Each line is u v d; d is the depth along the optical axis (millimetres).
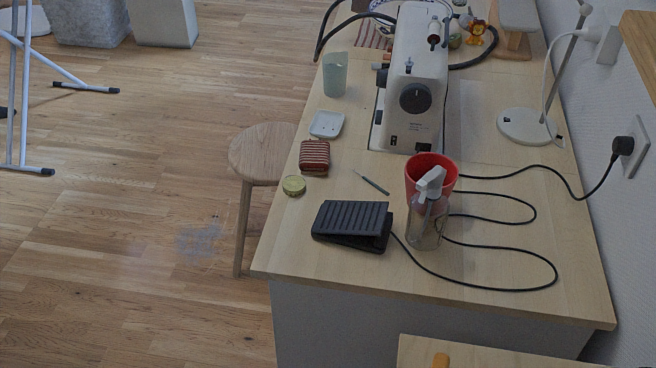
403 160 1216
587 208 1111
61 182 2221
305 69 2872
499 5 1559
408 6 1322
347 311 1047
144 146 2394
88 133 2458
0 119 2530
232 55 2971
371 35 1635
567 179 1175
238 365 1640
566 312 929
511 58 1535
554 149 1249
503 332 1005
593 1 1280
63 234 2016
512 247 1028
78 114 2563
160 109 2598
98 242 1989
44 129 2477
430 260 1009
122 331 1722
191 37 2992
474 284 970
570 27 1436
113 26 2950
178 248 1972
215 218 2082
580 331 962
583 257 1017
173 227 2046
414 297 961
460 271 991
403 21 1270
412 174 1103
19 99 2649
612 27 1059
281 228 1064
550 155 1233
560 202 1123
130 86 2740
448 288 963
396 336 1078
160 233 2024
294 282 994
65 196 2162
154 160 2326
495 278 980
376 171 1189
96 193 2176
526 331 990
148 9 2866
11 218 2073
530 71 1495
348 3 1795
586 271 993
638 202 924
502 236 1054
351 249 1027
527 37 1607
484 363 730
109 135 2449
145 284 1855
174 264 1918
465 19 1639
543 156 1231
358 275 983
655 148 888
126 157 2339
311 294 1028
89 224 2054
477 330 1015
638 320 872
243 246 1804
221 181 2234
